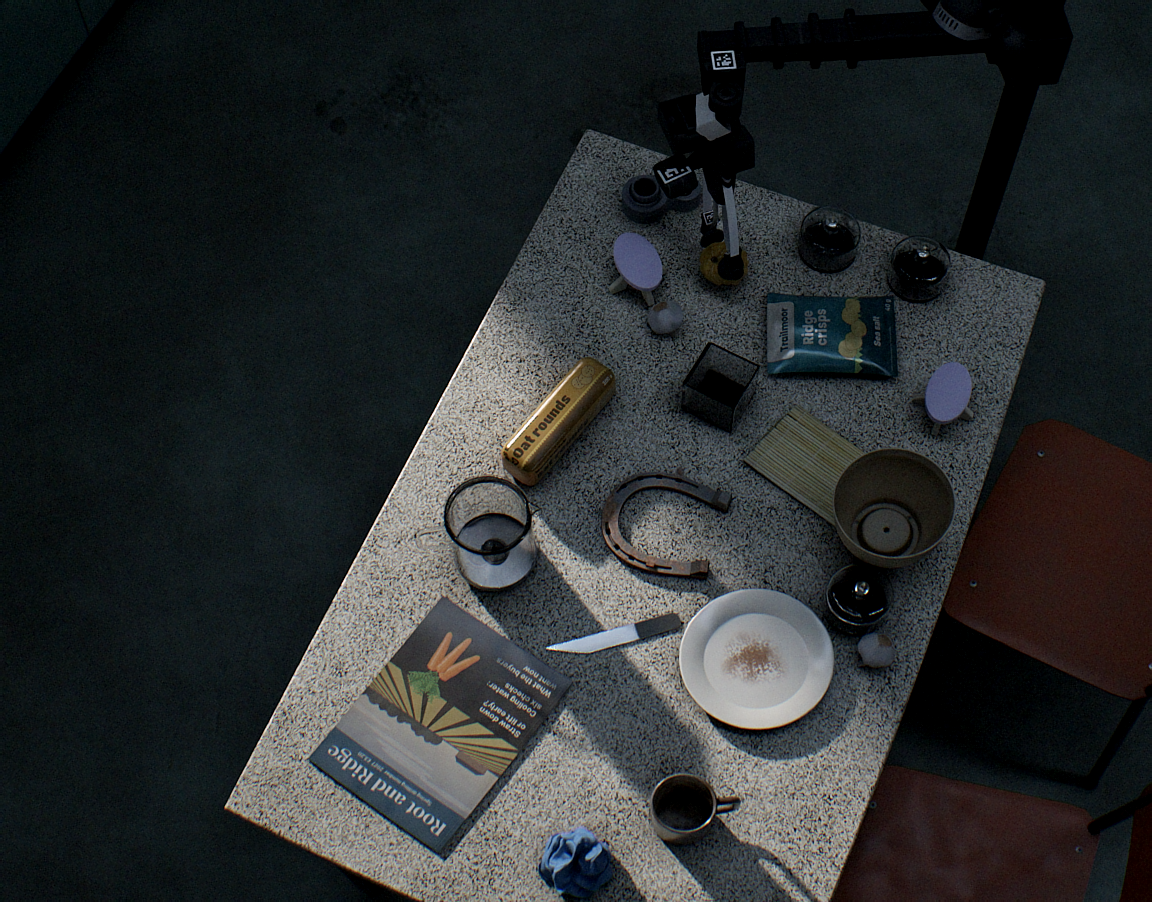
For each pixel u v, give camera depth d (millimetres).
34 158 3277
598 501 2071
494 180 3312
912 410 2182
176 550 2716
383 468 2865
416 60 3512
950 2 1909
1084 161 3409
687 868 1738
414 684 1876
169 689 2532
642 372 2206
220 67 3472
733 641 1939
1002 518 2381
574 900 1702
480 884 1707
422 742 1824
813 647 1934
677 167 2139
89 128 3340
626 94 3477
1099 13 3697
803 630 1950
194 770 2435
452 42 3551
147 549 2711
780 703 1884
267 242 3178
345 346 3032
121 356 2977
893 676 1919
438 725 1842
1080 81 3557
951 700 2609
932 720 2584
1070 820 2042
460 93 3457
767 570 2015
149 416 2895
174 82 3437
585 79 3499
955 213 3308
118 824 2346
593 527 2046
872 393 2198
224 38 3528
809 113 3465
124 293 3073
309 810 1753
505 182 3310
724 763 1834
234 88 3435
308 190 3269
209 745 2470
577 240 2345
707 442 2138
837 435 2144
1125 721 2264
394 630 1929
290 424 2911
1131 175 3389
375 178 3299
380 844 1732
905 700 1898
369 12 3598
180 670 2559
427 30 3570
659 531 2047
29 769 2390
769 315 2251
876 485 2059
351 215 3235
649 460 2116
